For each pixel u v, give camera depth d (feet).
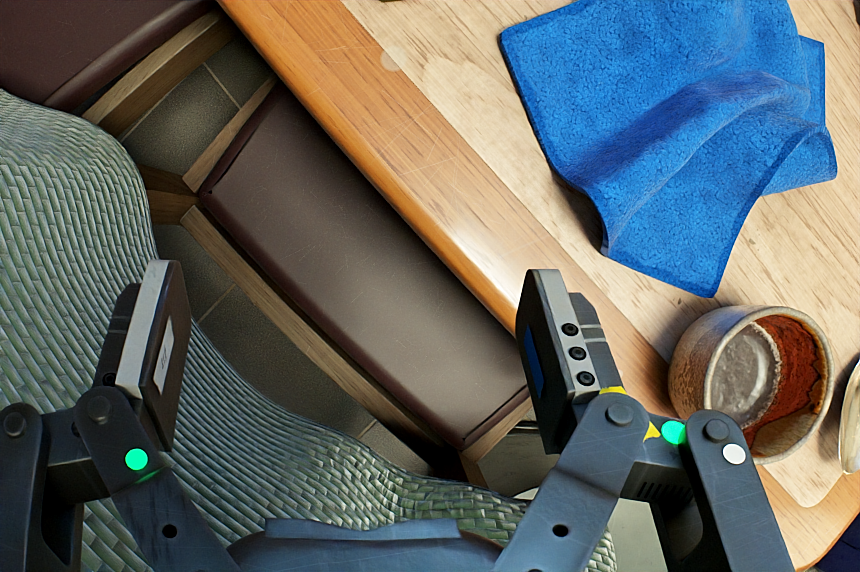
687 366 1.006
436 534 0.308
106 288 0.896
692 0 1.026
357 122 0.998
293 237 1.716
